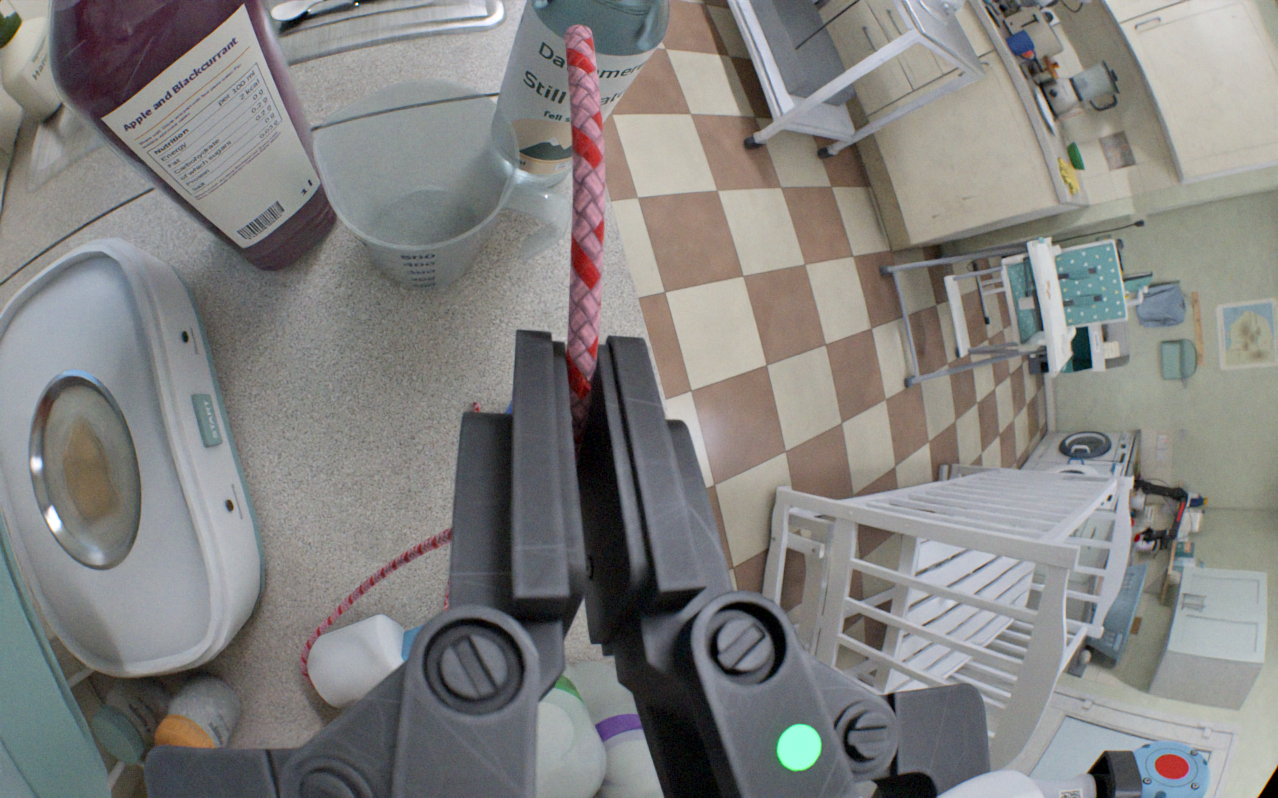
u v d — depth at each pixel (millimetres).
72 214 160
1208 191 567
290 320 247
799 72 1251
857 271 1700
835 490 1603
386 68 269
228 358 229
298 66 241
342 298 261
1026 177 1075
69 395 136
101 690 139
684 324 1381
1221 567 786
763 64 1312
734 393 1439
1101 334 1867
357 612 253
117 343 150
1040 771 822
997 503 1088
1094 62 840
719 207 1452
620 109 1335
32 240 136
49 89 102
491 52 300
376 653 215
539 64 173
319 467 251
